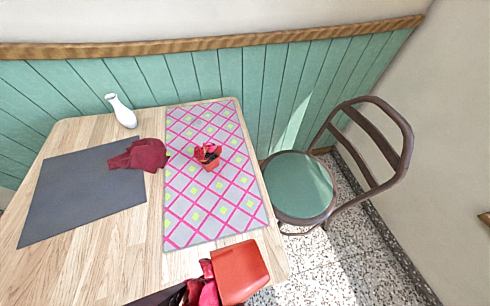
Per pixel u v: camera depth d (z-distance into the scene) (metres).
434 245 0.896
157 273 0.420
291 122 1.100
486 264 0.747
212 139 0.647
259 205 0.515
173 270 0.424
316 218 0.776
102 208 0.498
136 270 0.423
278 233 0.476
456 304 0.877
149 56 0.623
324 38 0.710
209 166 0.537
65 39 0.555
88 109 0.723
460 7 0.683
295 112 1.036
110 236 0.462
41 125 0.736
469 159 0.718
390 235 1.109
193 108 0.737
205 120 0.700
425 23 0.775
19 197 0.517
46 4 0.497
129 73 0.651
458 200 0.774
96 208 0.497
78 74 0.622
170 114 0.714
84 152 0.600
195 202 0.514
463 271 0.819
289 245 1.128
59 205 0.501
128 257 0.437
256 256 0.216
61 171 0.559
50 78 0.614
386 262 1.094
